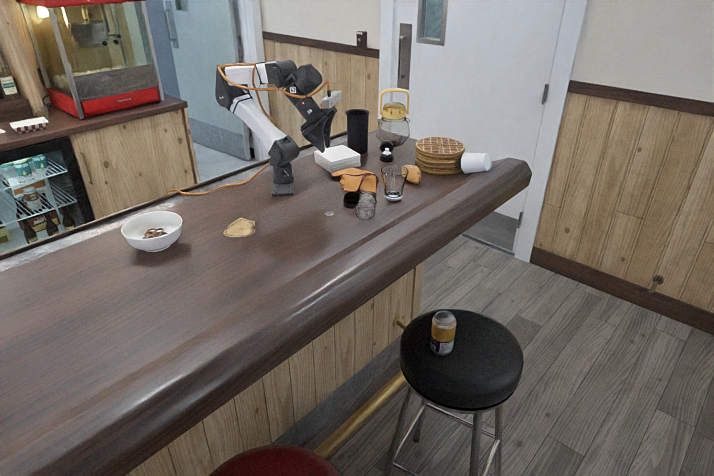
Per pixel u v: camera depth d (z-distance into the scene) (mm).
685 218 2438
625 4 2264
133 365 921
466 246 3298
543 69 2626
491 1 2673
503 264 3112
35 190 2711
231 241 1307
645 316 2676
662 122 2345
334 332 1898
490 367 1333
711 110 2187
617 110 2457
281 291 1079
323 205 1488
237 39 4066
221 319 1034
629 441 2002
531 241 3053
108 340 979
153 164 3068
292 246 1285
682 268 2537
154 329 1007
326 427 2059
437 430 2047
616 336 2539
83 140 2702
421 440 2005
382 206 1483
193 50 4425
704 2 2072
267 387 1692
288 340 986
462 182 1591
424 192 1567
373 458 1935
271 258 1236
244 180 1646
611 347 2470
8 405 841
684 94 2244
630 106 2411
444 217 1369
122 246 1285
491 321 1496
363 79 3491
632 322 2634
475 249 3266
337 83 3674
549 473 1880
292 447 1130
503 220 3156
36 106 2783
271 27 3925
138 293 1112
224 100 1554
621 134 2488
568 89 2563
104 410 794
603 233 2747
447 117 3144
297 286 1084
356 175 1617
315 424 2021
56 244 1346
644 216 2565
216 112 4582
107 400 812
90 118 2758
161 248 1244
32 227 2999
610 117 2492
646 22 2236
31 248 1327
